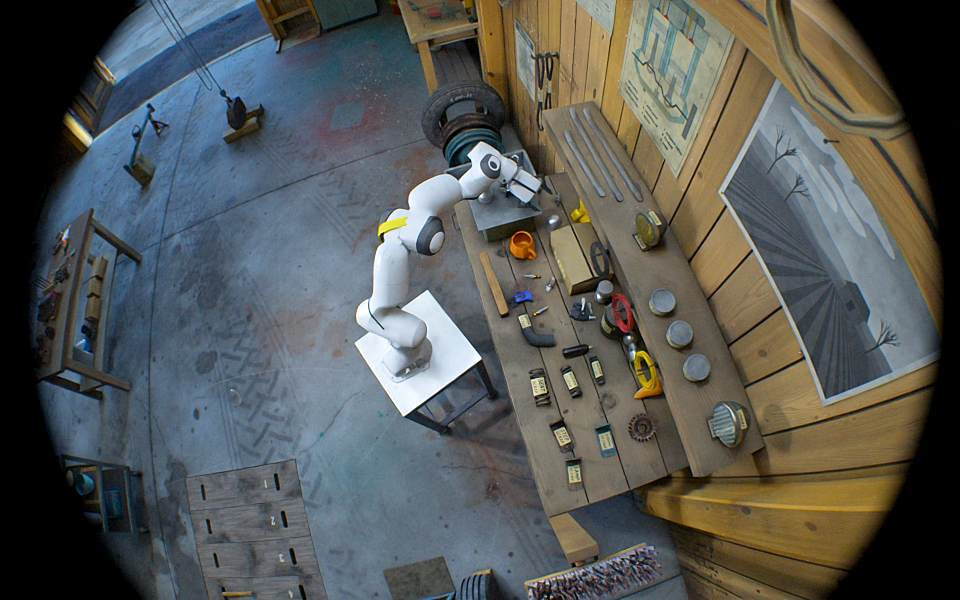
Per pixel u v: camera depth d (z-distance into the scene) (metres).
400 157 3.243
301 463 2.352
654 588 1.878
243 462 2.371
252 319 2.787
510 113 3.182
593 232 1.704
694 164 1.039
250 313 2.809
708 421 1.043
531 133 2.741
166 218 3.342
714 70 0.793
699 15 0.747
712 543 1.449
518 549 2.065
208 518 2.218
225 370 2.646
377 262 1.200
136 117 4.347
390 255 1.179
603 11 1.168
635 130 1.313
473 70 3.303
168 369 2.690
